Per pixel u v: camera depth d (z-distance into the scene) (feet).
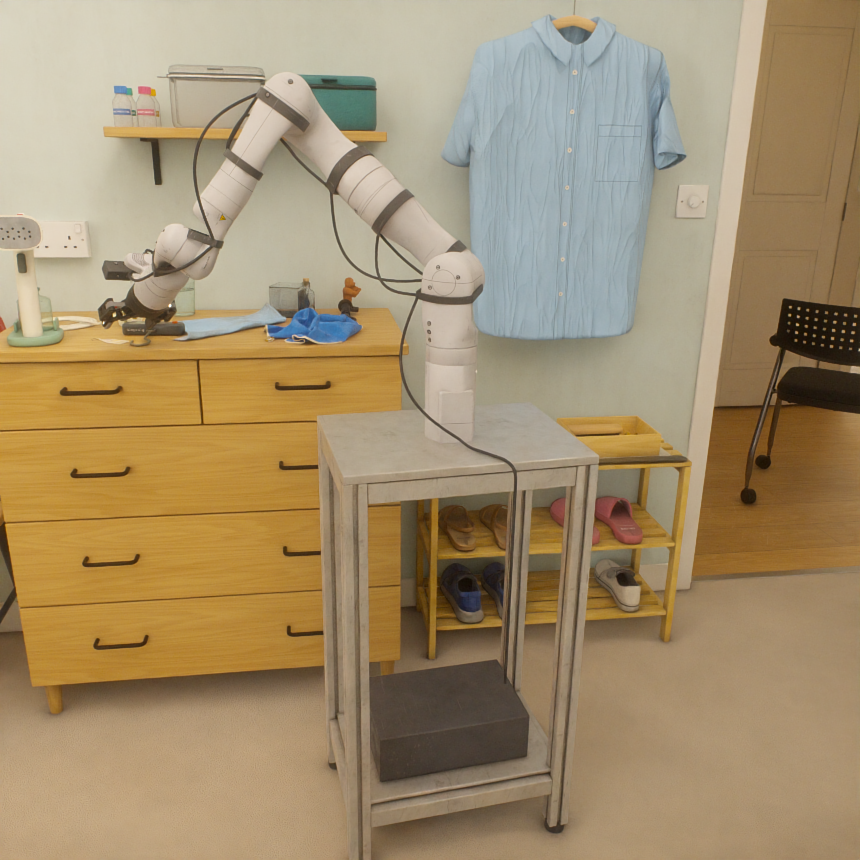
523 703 6.102
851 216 14.047
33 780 5.909
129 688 6.929
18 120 6.381
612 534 7.517
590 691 6.985
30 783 5.881
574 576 4.885
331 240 7.014
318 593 6.437
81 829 5.492
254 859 5.281
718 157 7.268
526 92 6.426
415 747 5.247
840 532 10.027
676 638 7.772
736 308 14.314
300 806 5.713
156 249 4.705
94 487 5.903
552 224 6.764
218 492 6.051
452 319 4.596
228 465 5.995
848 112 13.475
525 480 4.601
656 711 6.747
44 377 5.605
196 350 5.657
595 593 7.897
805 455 12.602
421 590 7.982
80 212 6.657
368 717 4.831
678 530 7.330
